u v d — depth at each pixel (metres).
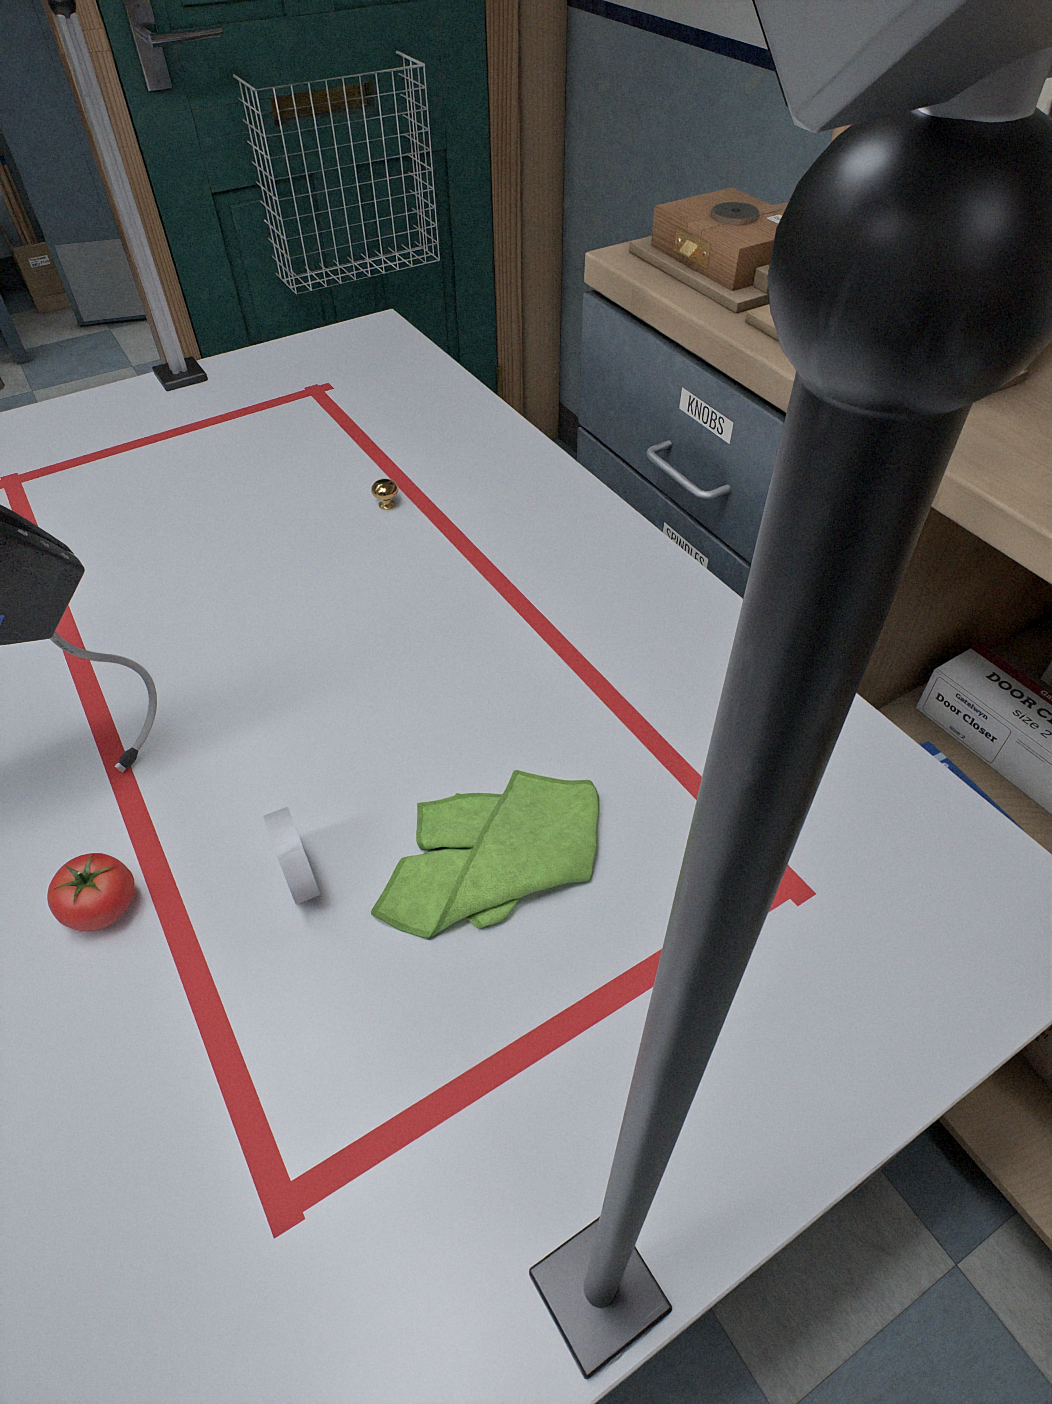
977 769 1.045
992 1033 0.607
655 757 0.773
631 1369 0.484
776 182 1.468
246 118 1.562
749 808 0.134
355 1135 0.565
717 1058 0.597
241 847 0.713
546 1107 0.576
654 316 0.993
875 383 0.080
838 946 0.651
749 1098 0.579
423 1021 0.615
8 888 0.689
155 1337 0.494
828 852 0.706
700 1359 1.059
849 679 0.113
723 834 0.142
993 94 0.068
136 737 0.792
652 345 1.012
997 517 0.714
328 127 1.638
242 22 1.471
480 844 0.680
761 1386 1.041
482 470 1.077
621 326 1.049
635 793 0.747
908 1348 1.065
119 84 1.439
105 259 2.805
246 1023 0.615
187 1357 0.488
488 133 1.797
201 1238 0.527
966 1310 1.090
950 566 0.954
